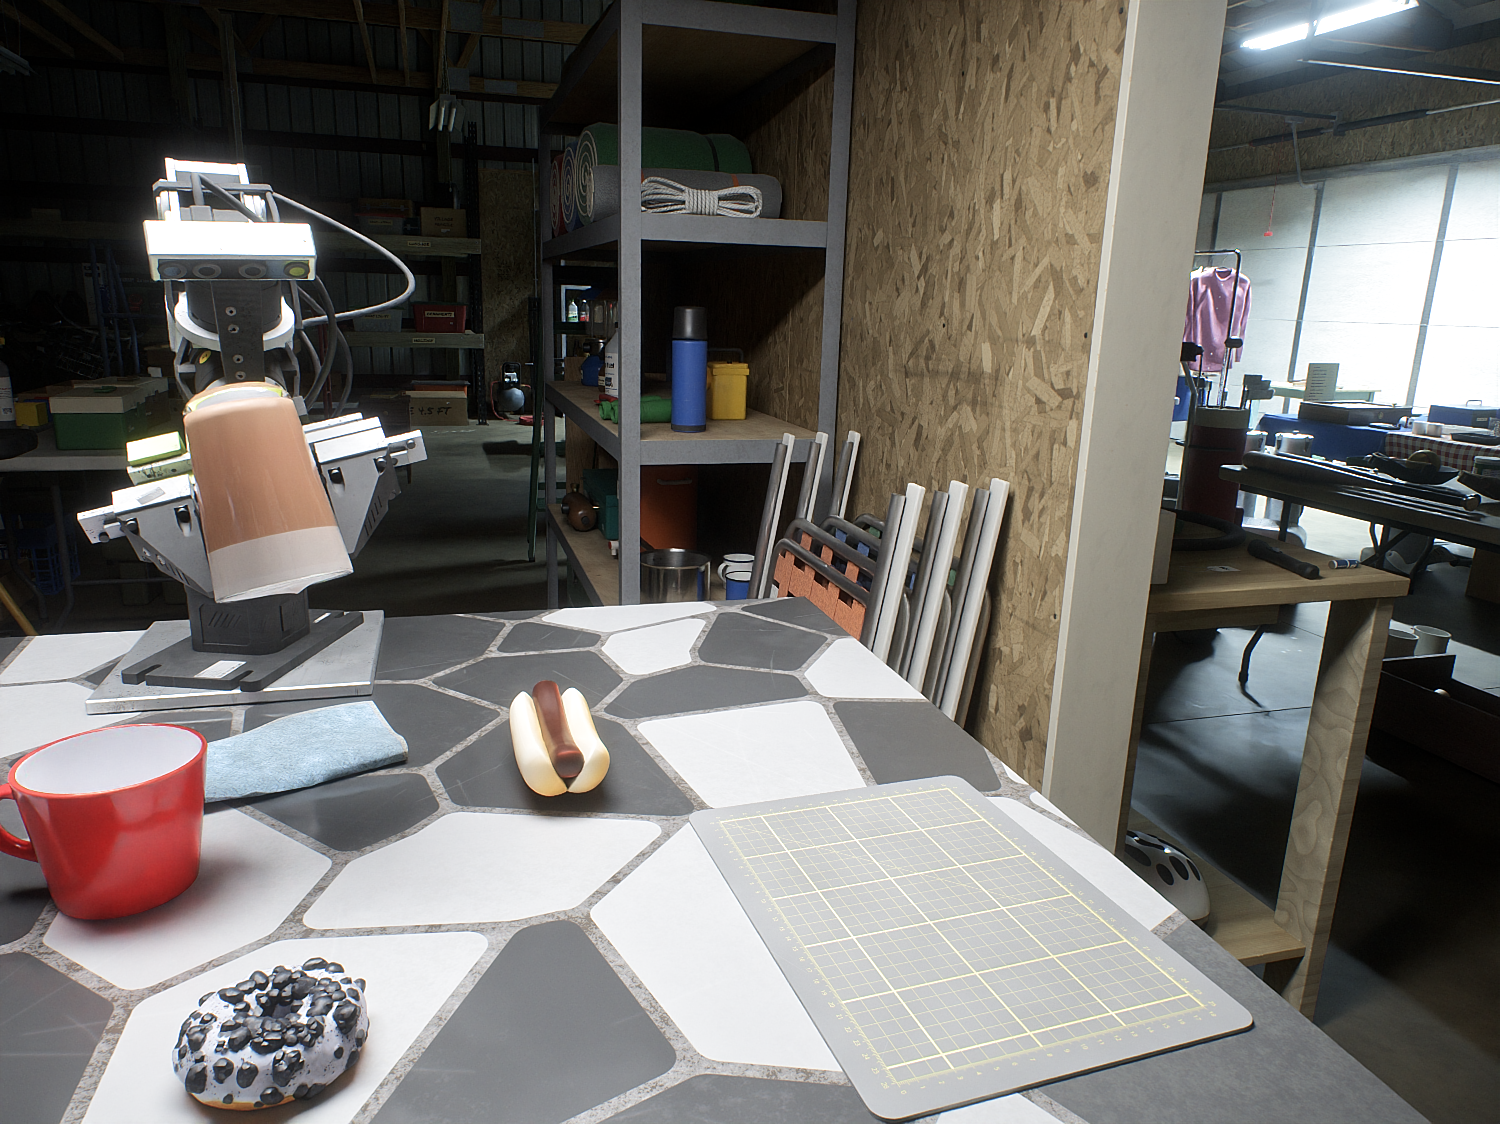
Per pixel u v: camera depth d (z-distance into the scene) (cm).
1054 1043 51.4
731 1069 49.3
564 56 1066.2
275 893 62.5
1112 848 156.5
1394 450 488.7
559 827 71.2
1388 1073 179.6
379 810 72.8
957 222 169.2
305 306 990.8
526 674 99.5
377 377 1088.8
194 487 64.0
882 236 197.0
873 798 76.2
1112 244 131.2
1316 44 889.5
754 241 207.2
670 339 356.8
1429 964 210.2
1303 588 160.8
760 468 276.8
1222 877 206.1
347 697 92.7
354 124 1027.7
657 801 75.3
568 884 64.4
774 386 262.5
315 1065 46.3
